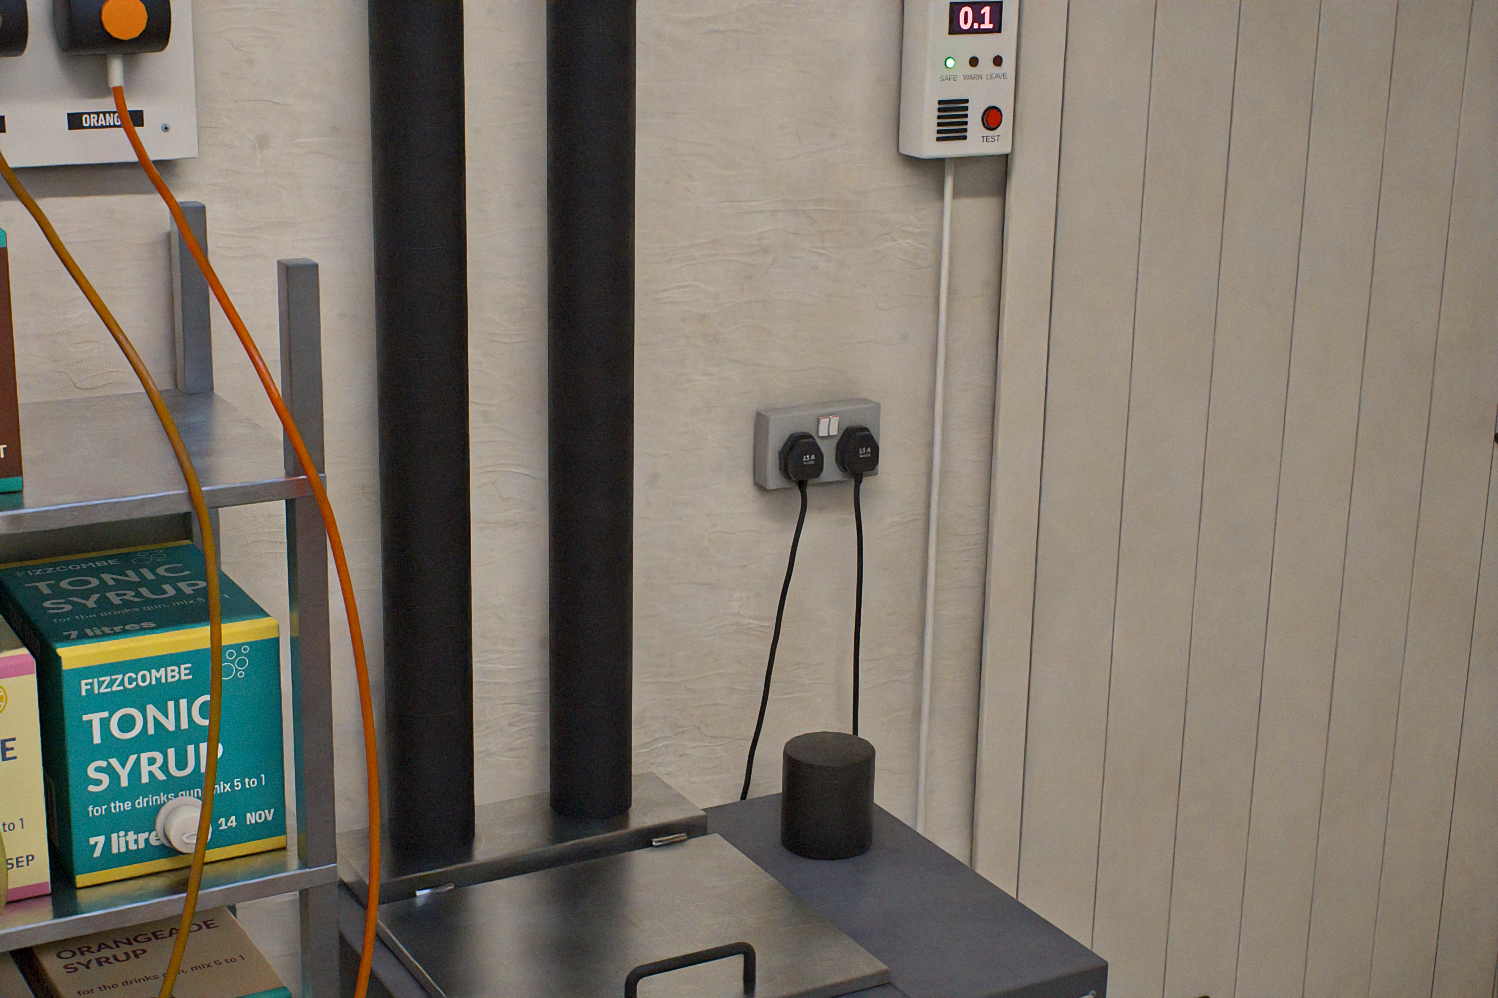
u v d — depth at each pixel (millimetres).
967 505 2820
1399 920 3389
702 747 2731
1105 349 2855
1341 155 2962
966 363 2768
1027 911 2389
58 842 2071
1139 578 2976
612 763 2500
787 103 2561
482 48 2375
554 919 2312
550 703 2505
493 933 2280
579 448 2398
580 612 2446
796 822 2494
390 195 2241
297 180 2313
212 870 2074
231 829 2090
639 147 2496
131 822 2042
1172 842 3124
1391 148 3001
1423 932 3422
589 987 2181
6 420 1900
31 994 2150
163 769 2044
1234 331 2949
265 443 2080
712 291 2568
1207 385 2950
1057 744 2979
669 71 2485
